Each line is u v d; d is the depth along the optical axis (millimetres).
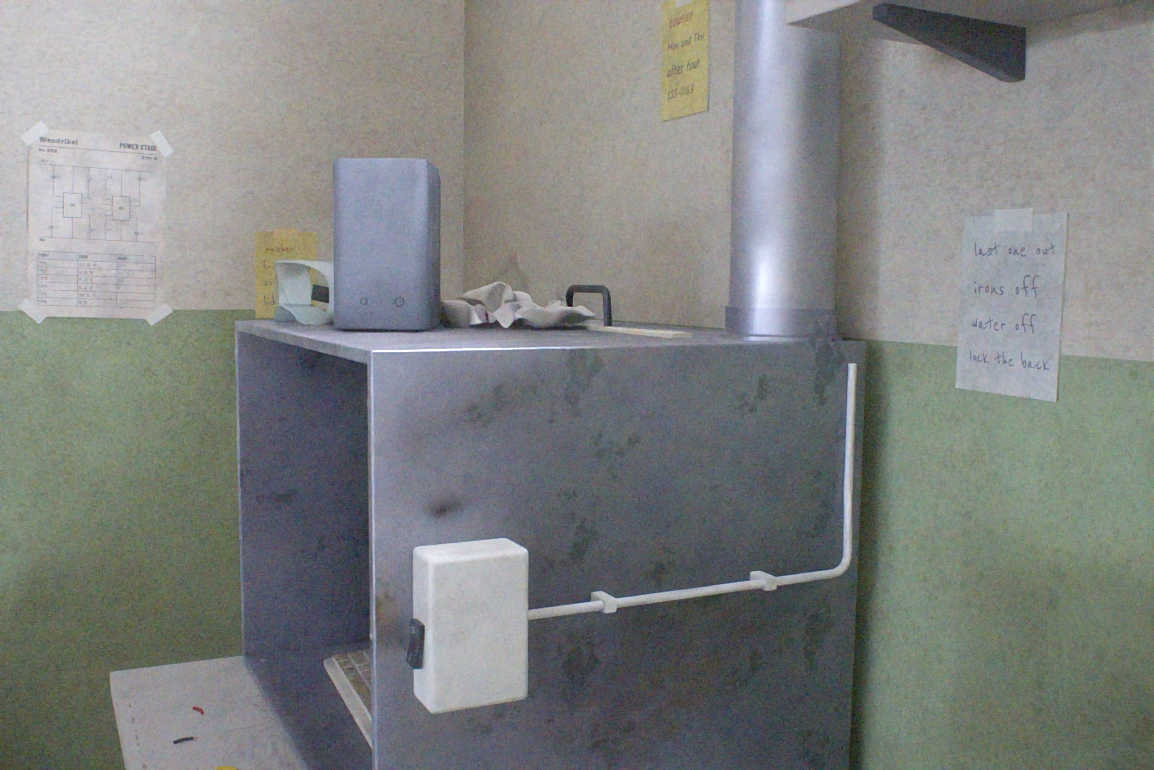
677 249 1374
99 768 1846
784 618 1009
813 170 990
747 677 997
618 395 911
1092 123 826
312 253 1925
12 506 1751
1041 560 885
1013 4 806
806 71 979
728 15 1256
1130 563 810
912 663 1023
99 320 1784
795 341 994
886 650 1055
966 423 954
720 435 959
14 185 1709
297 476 1409
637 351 915
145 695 1291
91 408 1791
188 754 1131
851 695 1055
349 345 874
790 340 994
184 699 1282
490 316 1205
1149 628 797
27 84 1703
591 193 1578
